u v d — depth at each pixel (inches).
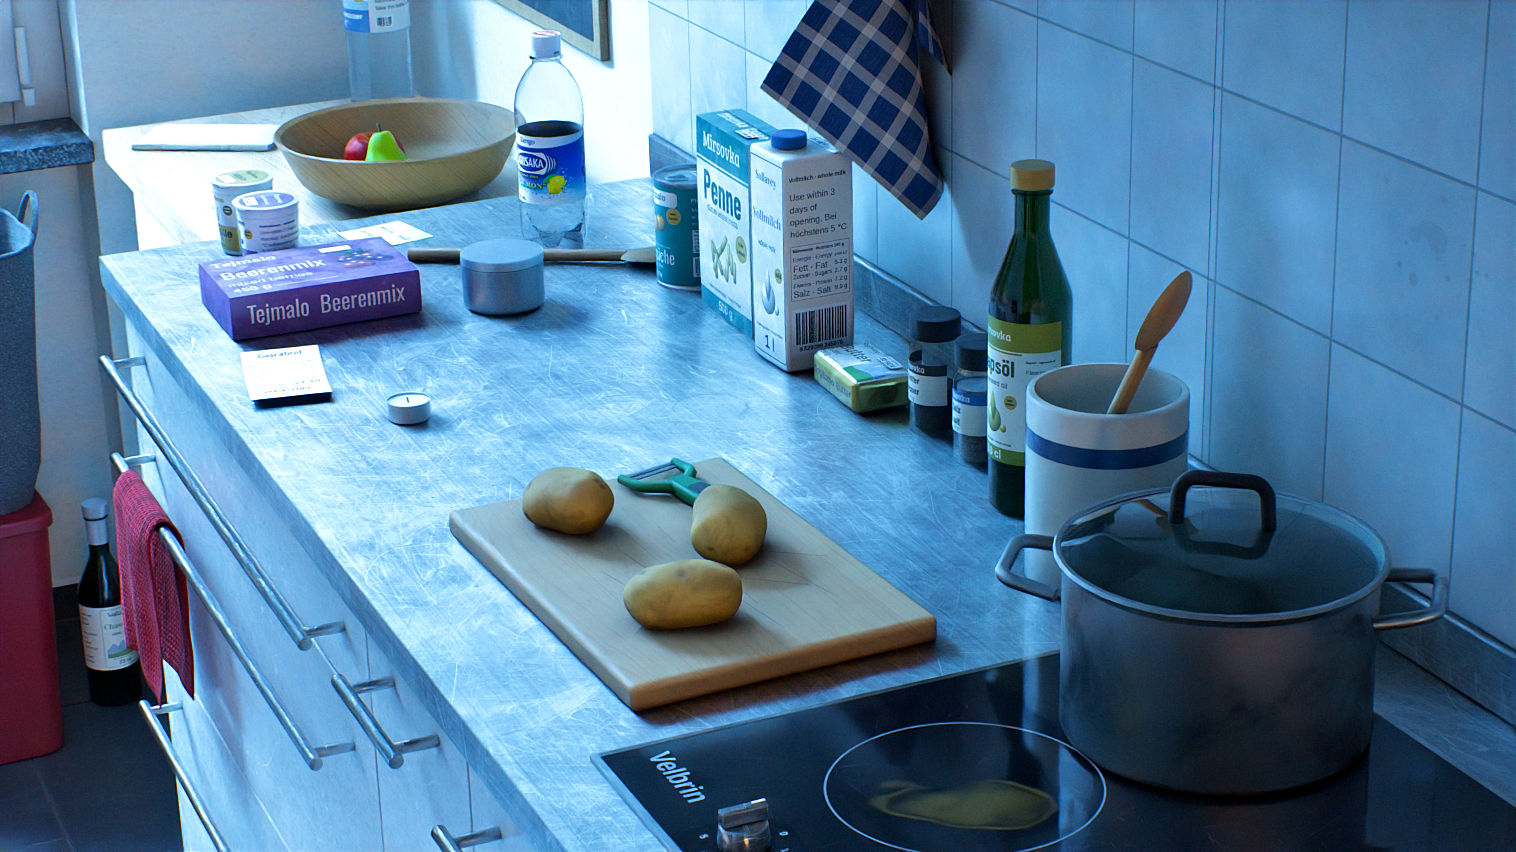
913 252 101.98
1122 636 69.30
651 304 107.85
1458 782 70.15
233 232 114.64
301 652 96.08
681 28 118.92
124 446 160.21
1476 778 70.28
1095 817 68.97
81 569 166.53
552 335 104.70
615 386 99.34
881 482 90.30
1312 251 78.56
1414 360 75.00
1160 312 75.61
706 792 70.67
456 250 113.41
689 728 74.43
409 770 84.88
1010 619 80.32
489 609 81.84
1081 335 91.55
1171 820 68.73
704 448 93.49
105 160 154.47
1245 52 79.97
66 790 146.90
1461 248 72.31
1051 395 82.65
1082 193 89.93
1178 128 83.96
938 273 100.40
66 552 165.81
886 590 80.51
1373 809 68.97
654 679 75.45
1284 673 68.49
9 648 147.37
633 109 126.88
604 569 82.39
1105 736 70.68
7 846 141.42
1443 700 74.84
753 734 73.58
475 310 107.18
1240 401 83.34
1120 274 88.58
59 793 146.60
